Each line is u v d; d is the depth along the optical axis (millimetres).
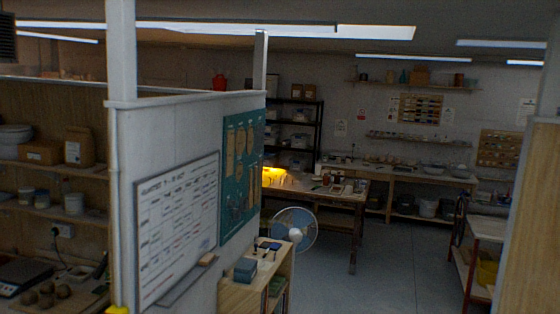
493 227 4007
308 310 3931
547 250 1914
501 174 6389
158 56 7762
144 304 1636
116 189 1452
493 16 2019
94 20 3285
